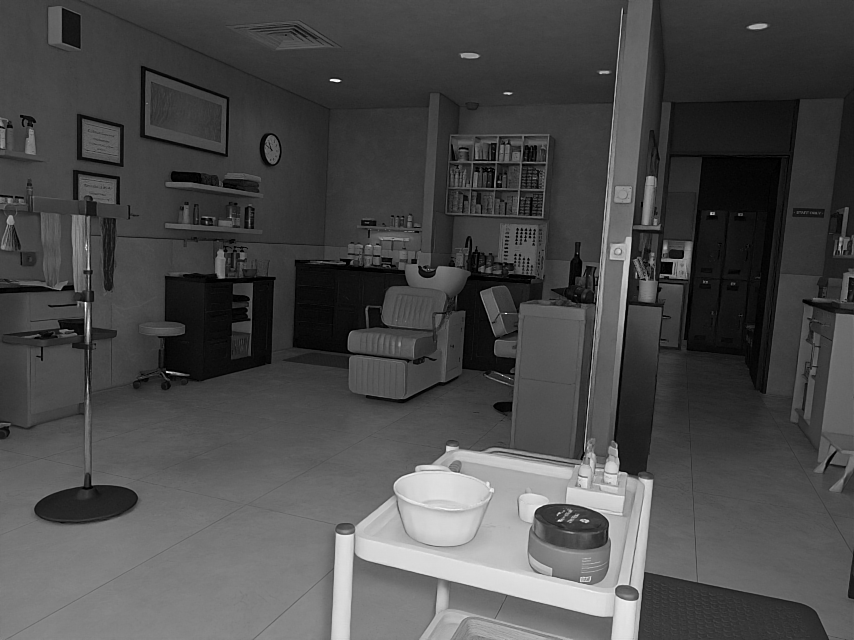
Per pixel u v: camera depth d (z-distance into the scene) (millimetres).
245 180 5677
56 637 1860
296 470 3315
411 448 3784
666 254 8974
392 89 6233
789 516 3081
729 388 6170
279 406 4557
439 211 6521
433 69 5448
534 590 745
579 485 1008
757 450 4152
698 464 3794
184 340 5179
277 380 5385
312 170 7099
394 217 7144
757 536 2833
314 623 2000
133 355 4967
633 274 3777
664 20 4033
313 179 7135
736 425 4766
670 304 8564
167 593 2119
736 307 8395
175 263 5290
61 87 4210
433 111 6267
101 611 1999
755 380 6230
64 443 3522
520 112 6574
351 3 4051
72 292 3908
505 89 5981
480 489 905
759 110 5864
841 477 3707
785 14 3826
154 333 4790
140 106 4822
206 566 2306
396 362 4653
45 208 2464
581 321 3199
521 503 937
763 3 3684
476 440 4017
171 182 5099
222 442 3694
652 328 3445
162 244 5139
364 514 2825
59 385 3884
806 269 5805
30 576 2174
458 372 5841
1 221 3922
